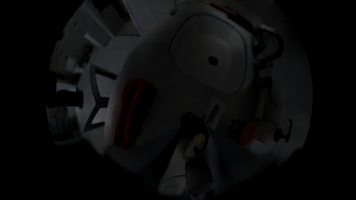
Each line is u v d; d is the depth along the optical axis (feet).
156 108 0.588
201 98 0.600
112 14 2.030
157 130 0.575
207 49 1.226
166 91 0.599
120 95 0.589
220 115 0.579
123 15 3.585
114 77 1.725
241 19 0.629
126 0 0.832
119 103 0.583
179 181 0.525
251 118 0.594
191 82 0.607
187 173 0.401
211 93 0.604
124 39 3.720
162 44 0.631
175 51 0.950
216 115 0.573
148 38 0.636
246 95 0.610
